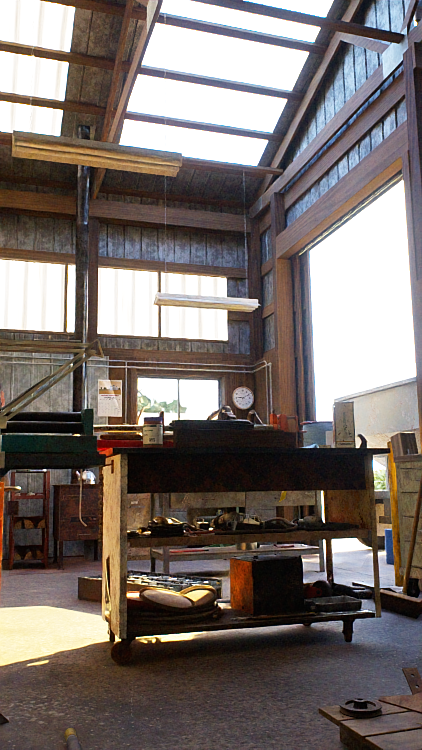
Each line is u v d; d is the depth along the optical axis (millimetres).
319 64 7664
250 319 9301
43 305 8571
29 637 3678
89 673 2940
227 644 3442
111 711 2433
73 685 2764
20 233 8630
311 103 7863
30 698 2600
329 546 3983
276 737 2156
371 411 7926
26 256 8566
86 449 2157
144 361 8629
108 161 5045
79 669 3008
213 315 9243
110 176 8849
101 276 8859
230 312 9283
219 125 8271
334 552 8088
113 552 3264
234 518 3547
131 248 9044
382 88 6551
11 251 8519
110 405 8414
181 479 3314
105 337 8761
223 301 7935
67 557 7993
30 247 8639
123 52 7006
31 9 6721
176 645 3437
